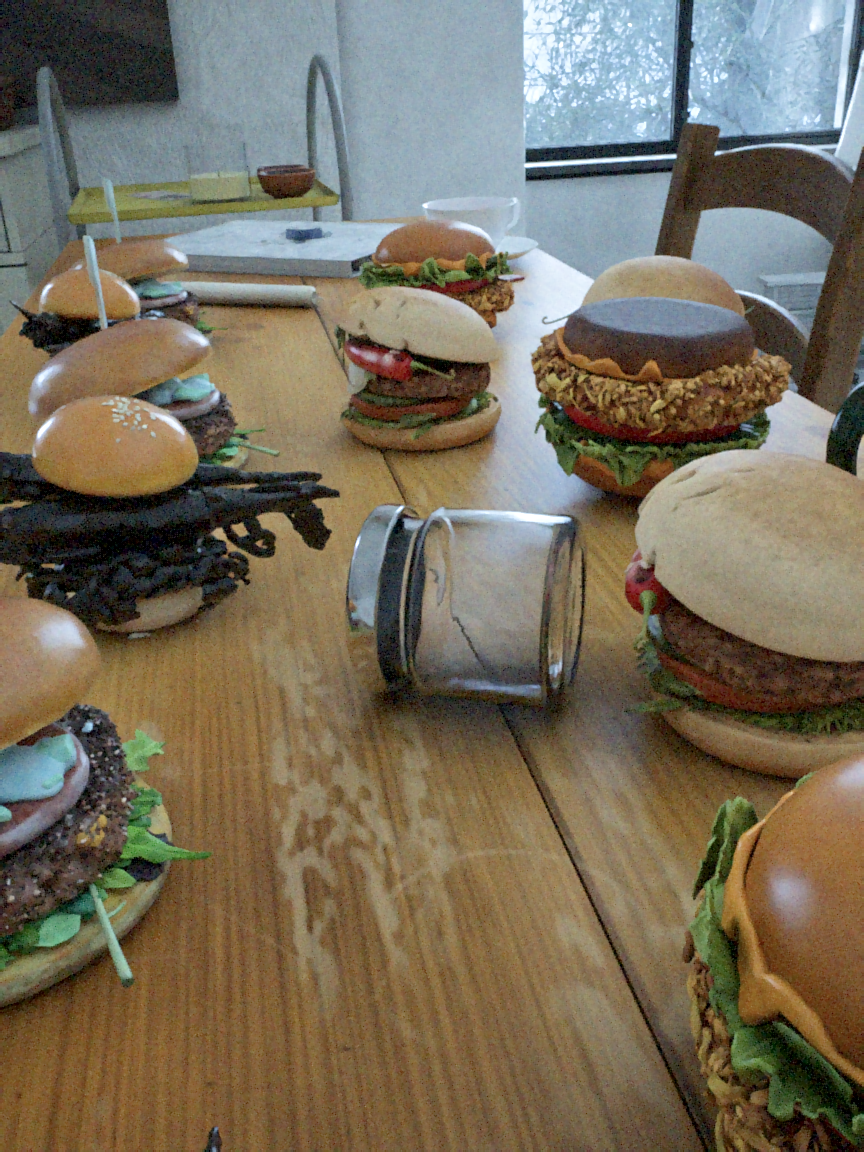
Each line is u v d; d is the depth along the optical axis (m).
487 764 0.378
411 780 0.371
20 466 0.461
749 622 0.334
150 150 2.186
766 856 0.215
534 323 0.965
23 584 0.525
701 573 0.342
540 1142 0.247
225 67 2.145
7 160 1.805
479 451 0.668
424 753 0.385
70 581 0.452
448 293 0.875
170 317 0.891
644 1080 0.261
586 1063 0.266
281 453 0.681
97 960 0.303
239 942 0.307
